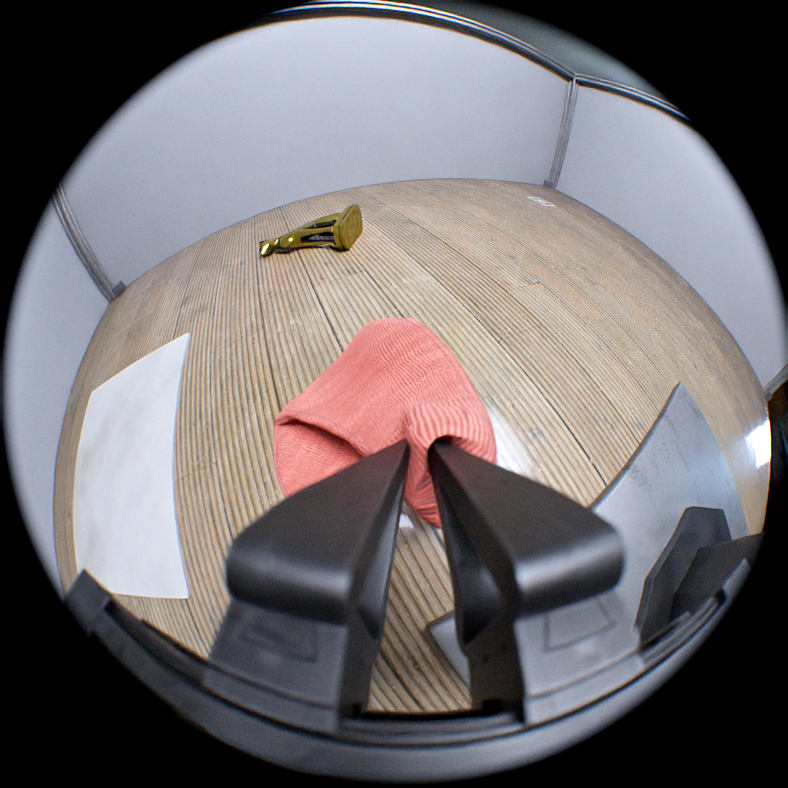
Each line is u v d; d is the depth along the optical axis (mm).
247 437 171
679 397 167
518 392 190
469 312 239
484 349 213
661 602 67
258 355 214
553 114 412
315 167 430
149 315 272
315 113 313
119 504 124
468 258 298
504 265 293
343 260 296
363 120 368
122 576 89
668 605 63
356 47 184
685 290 352
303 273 284
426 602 115
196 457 160
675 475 126
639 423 170
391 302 247
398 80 290
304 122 323
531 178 654
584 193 594
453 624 97
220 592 108
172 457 155
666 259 437
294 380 198
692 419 152
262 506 145
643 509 118
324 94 278
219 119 222
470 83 317
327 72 229
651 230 438
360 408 134
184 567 112
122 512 121
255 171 370
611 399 185
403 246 314
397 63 245
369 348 140
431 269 281
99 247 242
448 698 74
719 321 308
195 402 187
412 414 102
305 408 154
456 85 322
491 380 196
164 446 160
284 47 132
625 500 124
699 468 123
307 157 400
